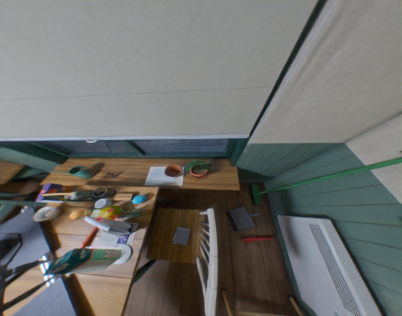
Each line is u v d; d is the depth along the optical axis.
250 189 1.374
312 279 0.641
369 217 0.484
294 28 0.218
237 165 0.930
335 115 0.422
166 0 0.194
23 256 0.553
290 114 0.426
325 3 0.199
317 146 0.625
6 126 0.541
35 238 0.596
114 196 0.739
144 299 0.936
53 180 0.990
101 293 0.486
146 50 0.258
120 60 0.277
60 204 0.732
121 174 0.979
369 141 0.487
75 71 0.305
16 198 1.559
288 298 0.889
